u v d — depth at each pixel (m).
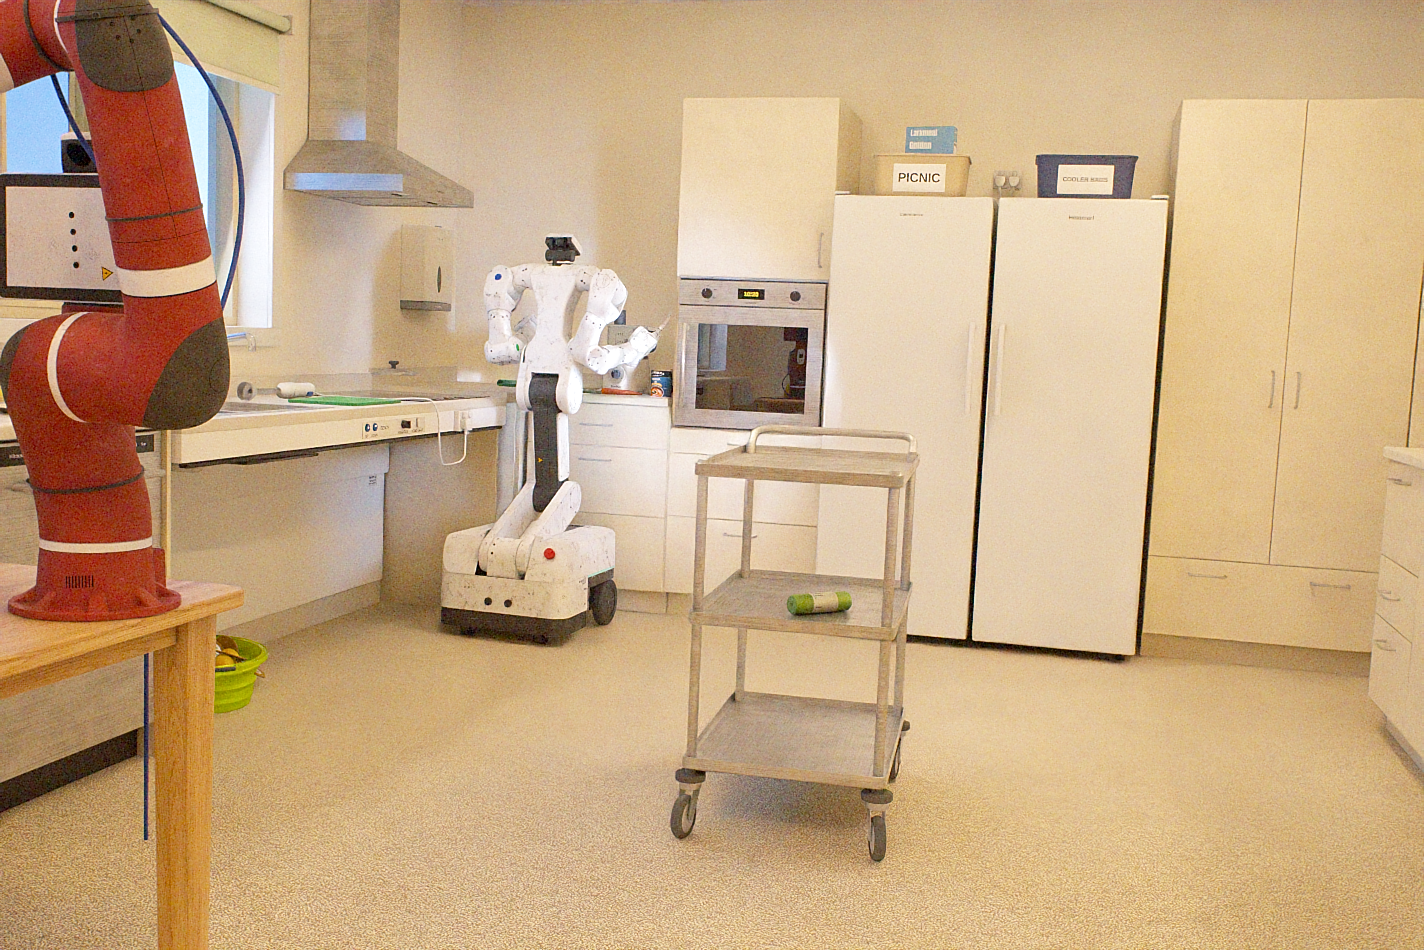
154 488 3.515
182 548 4.441
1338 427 5.067
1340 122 4.978
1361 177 4.976
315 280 5.295
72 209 1.759
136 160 1.530
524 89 6.310
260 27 4.802
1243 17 5.511
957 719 4.326
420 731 3.952
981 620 5.302
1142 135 5.646
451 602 5.165
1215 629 5.238
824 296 5.442
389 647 4.970
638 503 5.703
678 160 6.154
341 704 4.198
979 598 5.297
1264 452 5.139
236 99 4.935
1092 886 3.010
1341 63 5.434
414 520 5.732
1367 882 3.102
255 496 4.820
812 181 5.425
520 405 5.381
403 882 2.873
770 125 5.449
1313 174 5.016
